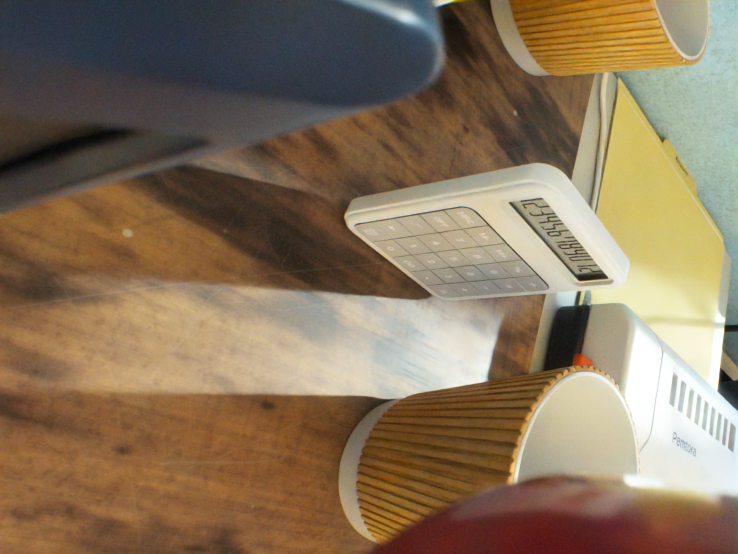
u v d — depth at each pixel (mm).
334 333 284
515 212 252
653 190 623
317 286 277
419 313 329
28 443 190
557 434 319
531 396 238
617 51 368
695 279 718
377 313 305
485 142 376
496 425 236
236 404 245
